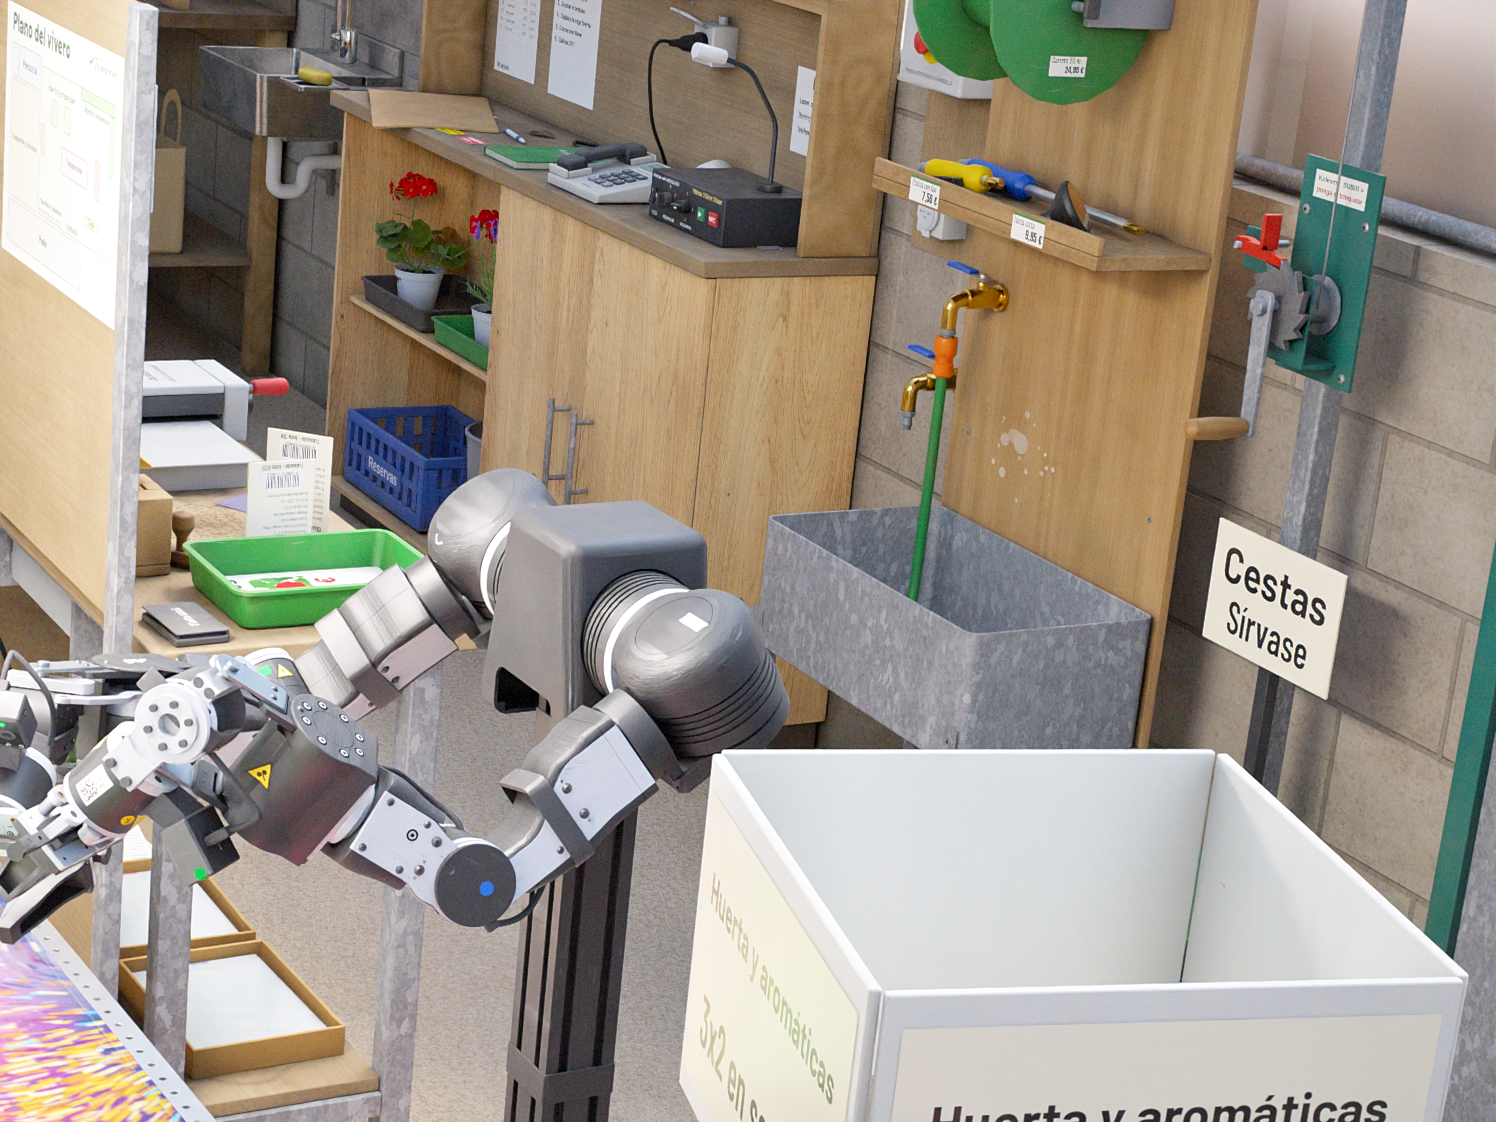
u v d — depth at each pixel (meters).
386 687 2.334
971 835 1.013
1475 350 3.858
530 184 5.404
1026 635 4.090
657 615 2.088
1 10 3.050
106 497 2.861
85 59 2.828
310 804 1.971
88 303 2.868
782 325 4.996
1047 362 4.391
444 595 2.310
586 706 2.152
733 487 5.047
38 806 1.981
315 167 6.865
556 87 6.012
